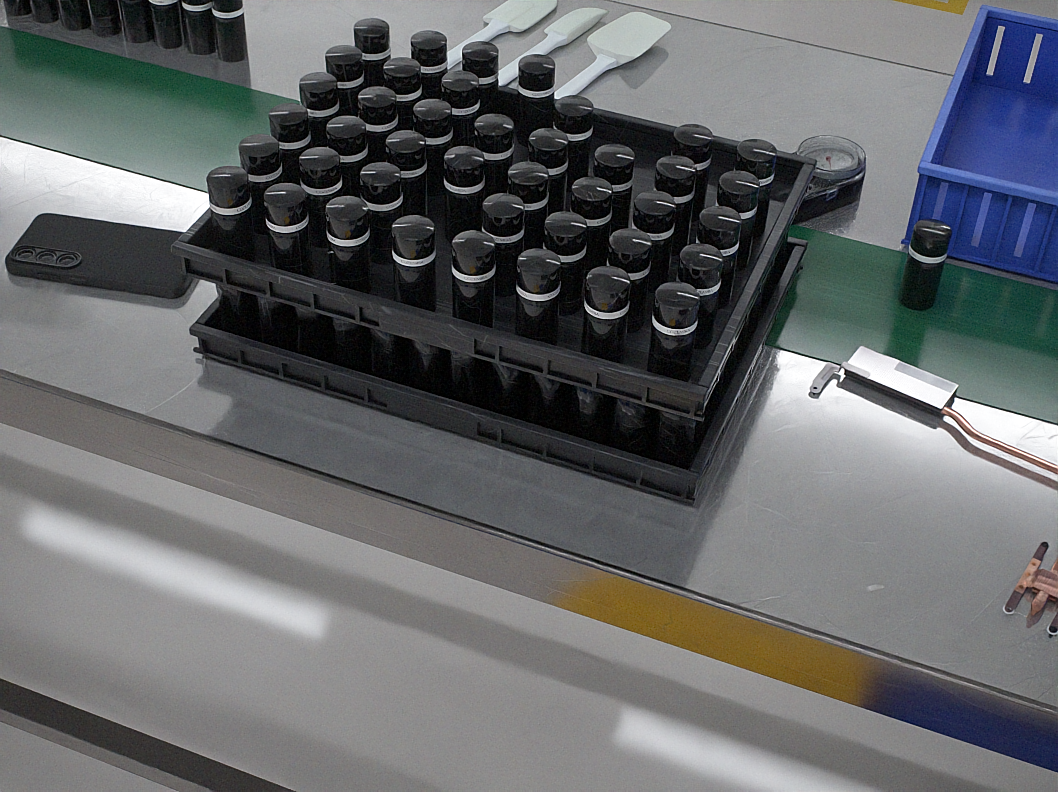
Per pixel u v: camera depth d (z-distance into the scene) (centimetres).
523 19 158.1
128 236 128.4
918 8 335.0
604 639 204.1
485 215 107.9
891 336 123.2
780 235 114.6
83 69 149.8
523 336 106.5
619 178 113.0
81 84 147.8
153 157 139.0
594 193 109.6
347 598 208.0
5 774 186.2
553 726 193.6
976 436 113.8
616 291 101.5
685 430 106.9
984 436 113.8
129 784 185.7
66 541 214.2
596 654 202.2
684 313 100.6
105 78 148.7
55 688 195.8
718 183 111.4
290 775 187.3
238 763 188.3
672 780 188.2
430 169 119.1
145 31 153.3
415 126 117.4
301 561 212.7
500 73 150.1
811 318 124.6
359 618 205.6
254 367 117.4
